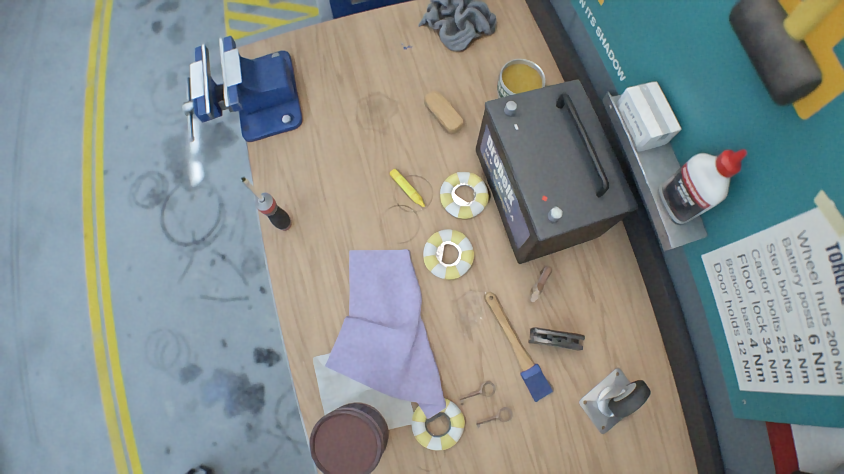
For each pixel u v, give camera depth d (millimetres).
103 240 1789
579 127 689
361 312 831
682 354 756
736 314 572
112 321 1703
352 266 851
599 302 839
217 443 1597
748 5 341
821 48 329
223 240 1792
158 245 1786
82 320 1701
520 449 774
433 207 881
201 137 1906
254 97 869
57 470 1533
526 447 775
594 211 694
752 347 547
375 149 910
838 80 322
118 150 1896
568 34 906
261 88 860
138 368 1660
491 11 999
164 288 1742
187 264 1767
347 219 875
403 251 855
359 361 805
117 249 1780
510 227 827
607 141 724
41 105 1972
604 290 844
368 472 641
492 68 959
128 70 2007
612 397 747
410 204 883
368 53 967
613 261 858
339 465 644
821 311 410
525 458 770
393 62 961
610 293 843
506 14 997
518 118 732
